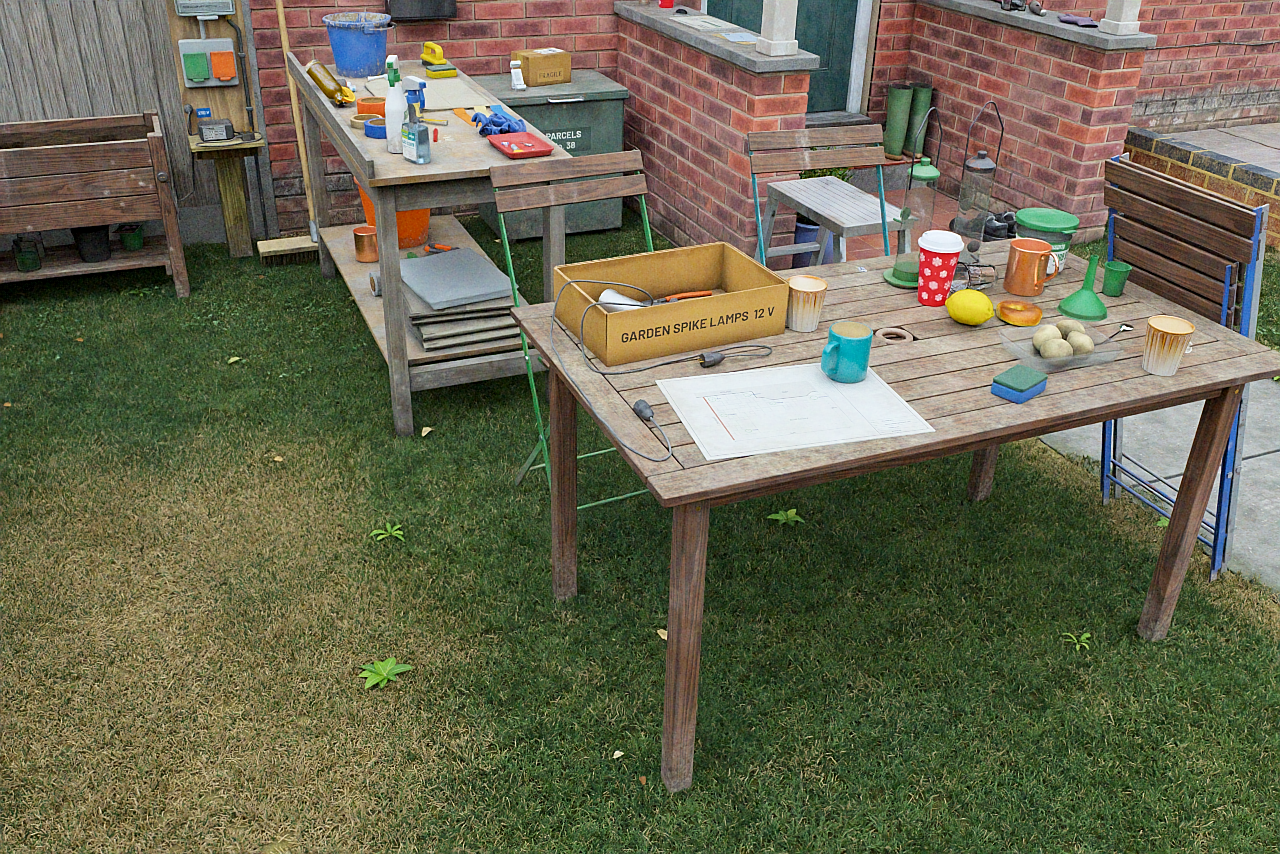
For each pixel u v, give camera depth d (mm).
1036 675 2513
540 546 2879
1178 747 2313
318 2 4494
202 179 4648
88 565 2761
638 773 2212
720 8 5298
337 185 4851
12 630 2551
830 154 3176
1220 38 6472
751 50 4057
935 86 5536
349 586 2727
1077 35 4623
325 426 3413
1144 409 2236
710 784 2189
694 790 2178
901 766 2241
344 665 2467
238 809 2121
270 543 2864
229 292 4266
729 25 4447
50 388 3551
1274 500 3180
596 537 2913
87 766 2194
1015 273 2514
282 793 2148
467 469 3213
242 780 2163
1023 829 2115
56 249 4256
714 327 2226
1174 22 6283
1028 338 2334
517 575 2763
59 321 3980
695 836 2079
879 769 2241
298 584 2703
